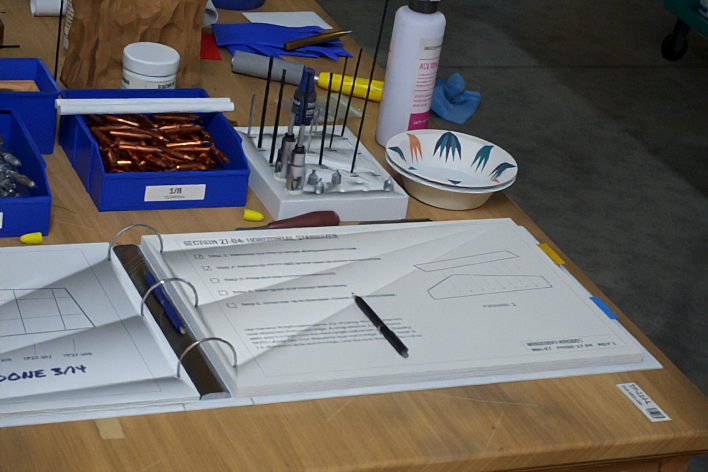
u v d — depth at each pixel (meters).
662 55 5.797
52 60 2.613
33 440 1.763
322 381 1.910
